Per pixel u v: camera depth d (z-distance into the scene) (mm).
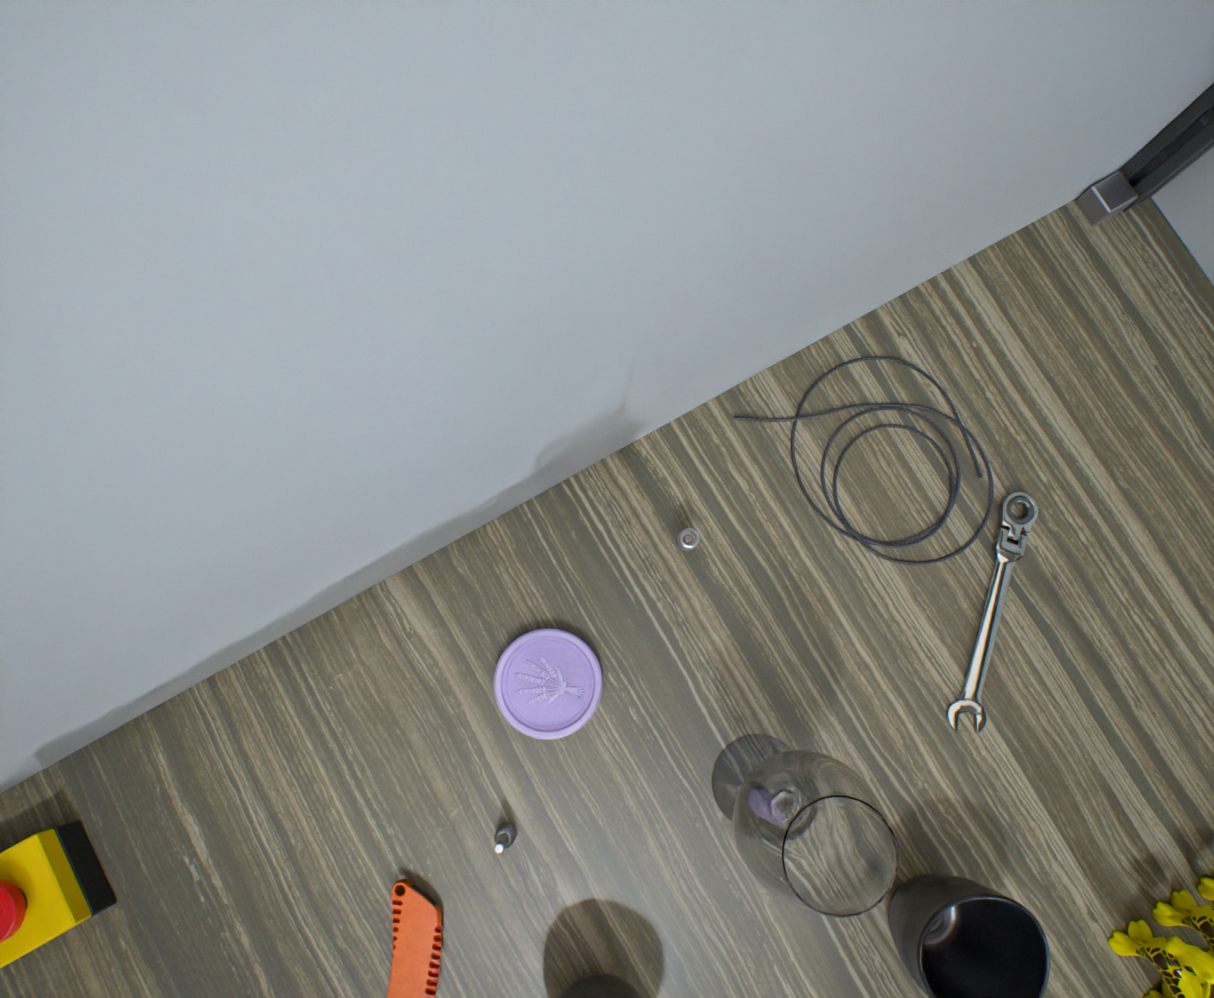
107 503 292
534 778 644
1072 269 706
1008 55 345
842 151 348
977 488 678
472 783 644
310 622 662
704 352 537
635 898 631
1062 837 637
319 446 346
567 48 200
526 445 518
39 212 162
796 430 685
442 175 220
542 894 631
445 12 170
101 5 131
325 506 422
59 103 143
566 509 676
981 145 439
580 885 632
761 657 658
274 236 207
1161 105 565
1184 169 668
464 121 205
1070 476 679
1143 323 699
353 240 226
